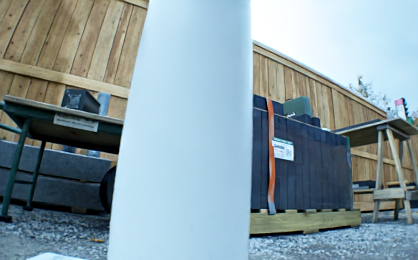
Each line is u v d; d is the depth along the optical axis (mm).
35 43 1694
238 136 177
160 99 168
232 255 153
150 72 180
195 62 175
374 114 4213
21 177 1183
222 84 177
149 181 153
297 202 1187
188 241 141
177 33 183
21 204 1243
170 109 164
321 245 807
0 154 1147
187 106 165
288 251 714
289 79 3080
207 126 164
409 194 1432
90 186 1368
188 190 150
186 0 193
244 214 171
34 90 1633
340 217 1326
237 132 177
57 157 1310
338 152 1468
